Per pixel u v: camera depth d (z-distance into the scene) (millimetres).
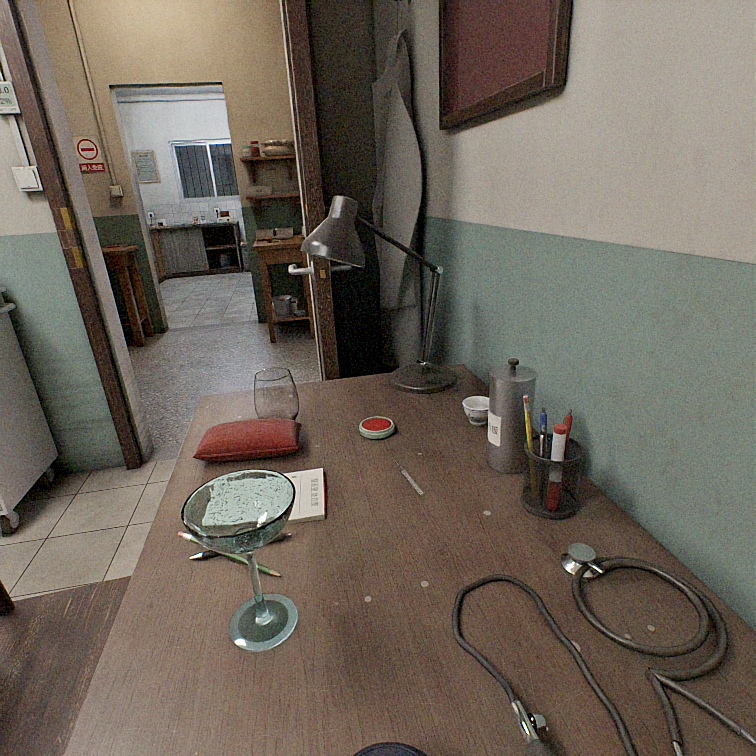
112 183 4121
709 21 479
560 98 737
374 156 2035
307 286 3998
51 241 1924
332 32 1847
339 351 2274
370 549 653
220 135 7803
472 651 494
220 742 433
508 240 961
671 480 603
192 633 543
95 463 2296
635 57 579
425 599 569
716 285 506
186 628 550
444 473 815
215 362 3720
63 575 1659
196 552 668
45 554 1765
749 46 443
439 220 1366
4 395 1870
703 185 509
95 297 2023
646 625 519
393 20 1585
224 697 471
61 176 1844
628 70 593
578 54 683
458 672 482
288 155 4105
